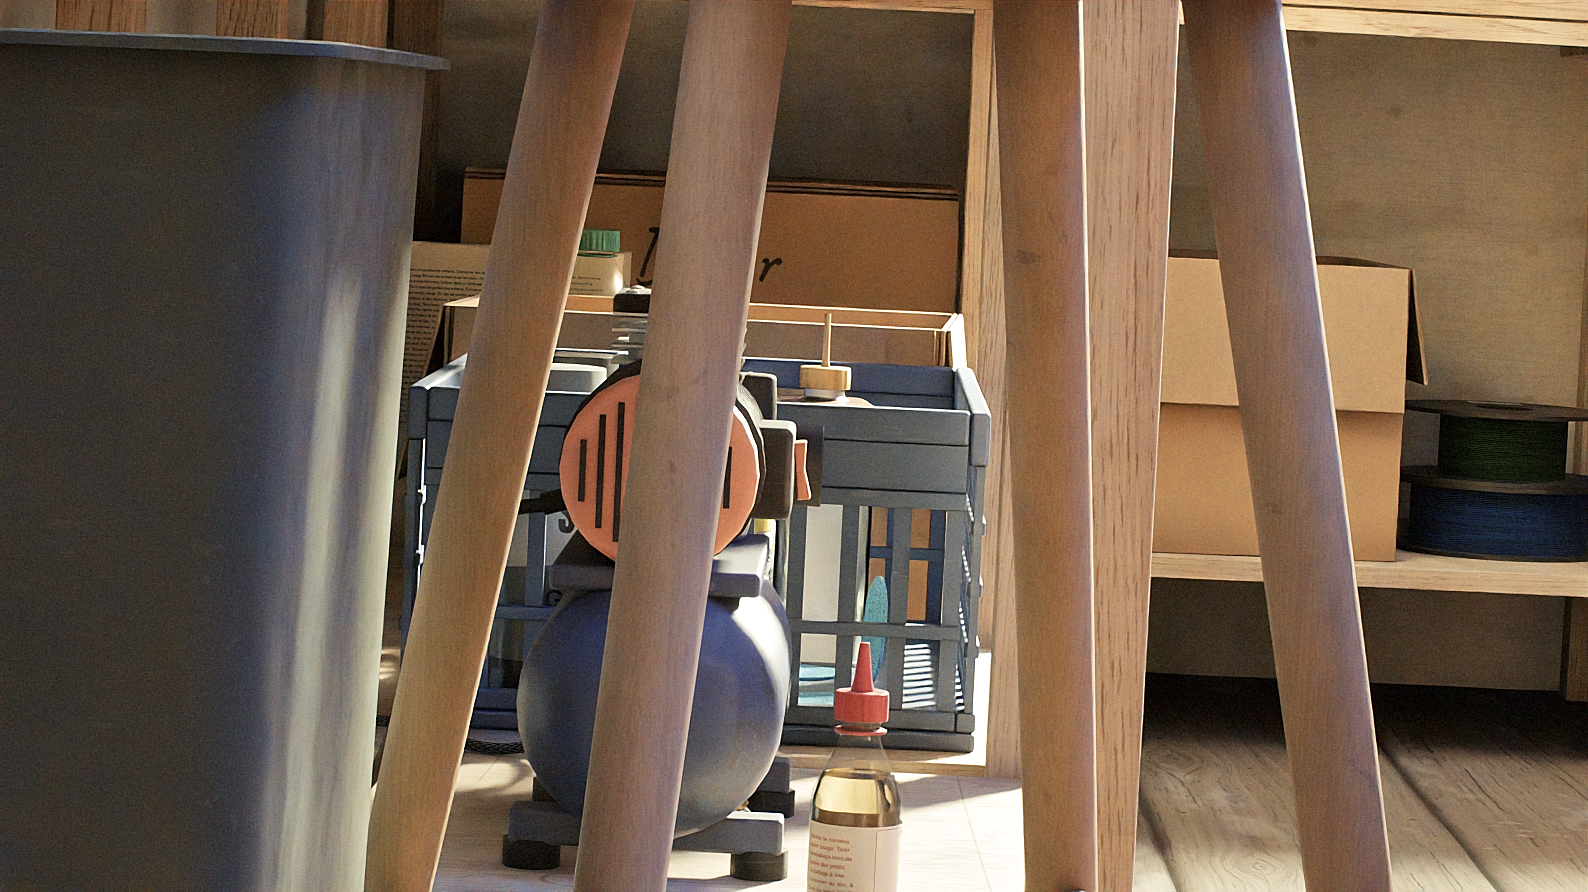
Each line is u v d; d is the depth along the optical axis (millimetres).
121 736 1162
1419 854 3301
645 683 1378
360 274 1312
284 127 1156
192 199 1147
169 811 1165
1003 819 2312
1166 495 3829
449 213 4339
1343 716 1456
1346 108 4322
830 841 1956
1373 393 3813
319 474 1250
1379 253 4326
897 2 3603
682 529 1383
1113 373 1854
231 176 1148
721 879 2090
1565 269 4321
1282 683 1466
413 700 1612
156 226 1147
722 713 2046
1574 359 4329
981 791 2406
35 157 1146
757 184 1401
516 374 1589
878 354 3110
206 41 1135
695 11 1407
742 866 2091
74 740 1163
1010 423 1677
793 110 4330
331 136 1212
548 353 1596
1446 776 3720
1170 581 4355
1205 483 3829
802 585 2546
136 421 1153
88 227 1148
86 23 2440
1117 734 1865
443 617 1604
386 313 1395
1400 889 3143
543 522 2546
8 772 1164
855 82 4328
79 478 1155
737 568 2082
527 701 2066
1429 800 3595
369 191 1318
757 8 1400
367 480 1379
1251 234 1458
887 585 3008
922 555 3004
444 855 2120
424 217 4263
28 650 1160
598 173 3854
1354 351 3814
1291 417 1456
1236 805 3512
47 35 1135
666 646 1380
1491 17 3817
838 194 4205
